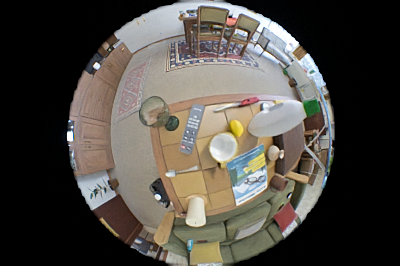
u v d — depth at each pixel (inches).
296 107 3.29
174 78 34.56
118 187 27.41
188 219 5.84
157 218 26.93
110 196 17.71
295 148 9.29
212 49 37.67
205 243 11.16
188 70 35.25
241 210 20.53
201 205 8.70
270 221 12.27
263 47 27.08
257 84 36.14
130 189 28.32
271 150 10.35
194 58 36.17
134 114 32.36
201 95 33.96
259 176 11.12
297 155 9.18
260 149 11.54
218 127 11.89
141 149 31.09
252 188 10.89
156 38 33.33
